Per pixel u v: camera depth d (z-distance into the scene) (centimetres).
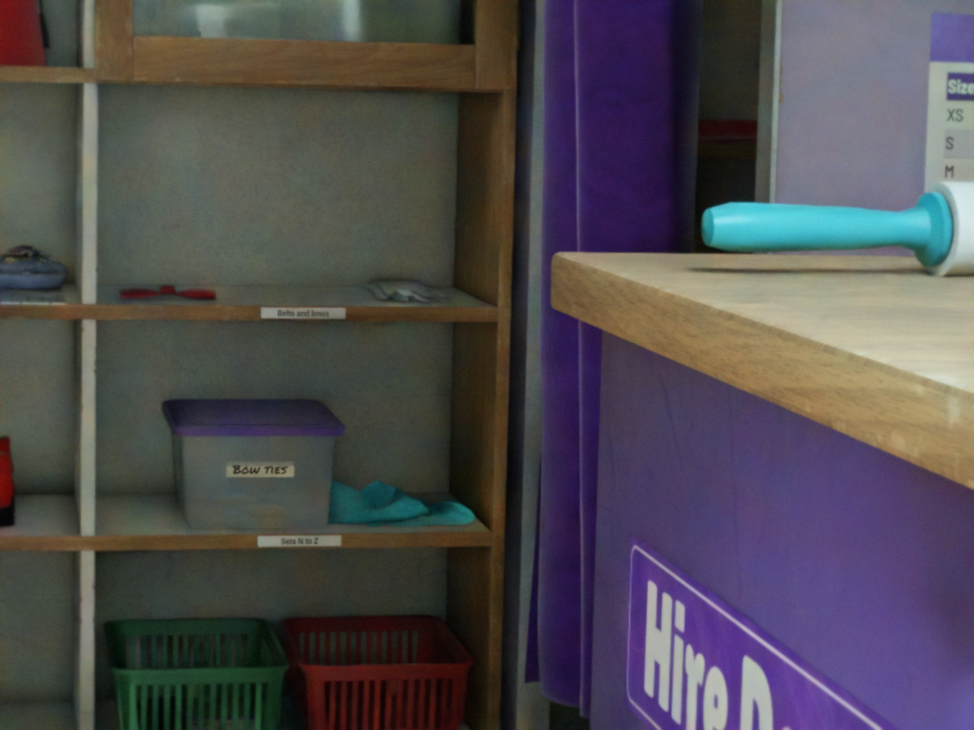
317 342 349.9
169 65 307.5
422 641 355.7
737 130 349.0
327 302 322.8
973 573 80.5
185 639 349.3
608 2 293.5
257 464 320.7
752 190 360.4
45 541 313.6
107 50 305.8
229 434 318.2
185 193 343.8
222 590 351.4
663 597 118.4
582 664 304.6
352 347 350.9
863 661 90.9
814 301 106.4
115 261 343.0
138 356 345.2
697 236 359.7
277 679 323.4
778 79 229.4
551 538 311.1
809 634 97.0
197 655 349.6
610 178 295.8
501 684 338.3
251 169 345.2
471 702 338.7
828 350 89.0
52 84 338.5
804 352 91.5
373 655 356.9
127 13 305.8
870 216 121.6
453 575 352.6
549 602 311.7
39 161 339.4
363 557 354.9
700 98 357.3
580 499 303.2
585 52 295.4
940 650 83.4
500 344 322.0
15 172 338.9
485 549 329.2
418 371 353.2
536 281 320.8
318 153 346.7
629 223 295.7
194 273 345.4
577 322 306.0
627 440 125.5
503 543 325.3
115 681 328.6
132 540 315.7
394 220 349.9
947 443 77.6
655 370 120.2
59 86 338.7
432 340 353.1
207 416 326.5
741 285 114.1
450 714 328.7
